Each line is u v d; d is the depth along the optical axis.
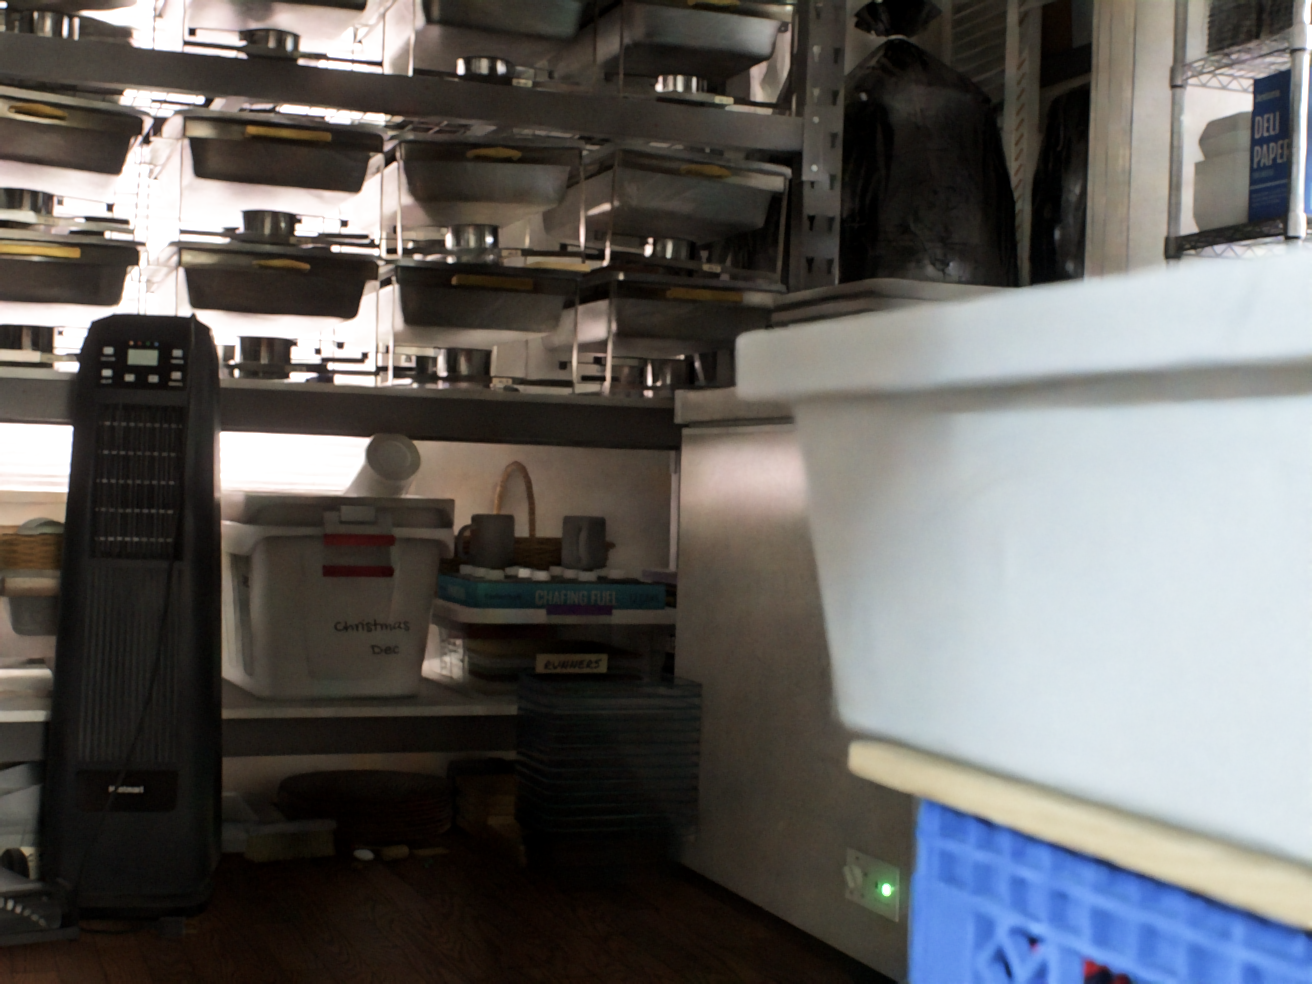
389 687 3.249
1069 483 0.662
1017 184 3.870
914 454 0.765
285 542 3.147
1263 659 0.574
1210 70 3.295
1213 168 3.332
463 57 3.356
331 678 3.206
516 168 3.280
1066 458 0.662
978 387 0.712
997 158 3.633
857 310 2.888
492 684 3.301
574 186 3.556
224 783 3.779
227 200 3.292
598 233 3.457
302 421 3.095
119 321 2.824
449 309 3.247
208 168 3.065
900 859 2.498
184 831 2.790
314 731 3.110
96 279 3.049
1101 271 3.491
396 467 3.188
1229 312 0.542
